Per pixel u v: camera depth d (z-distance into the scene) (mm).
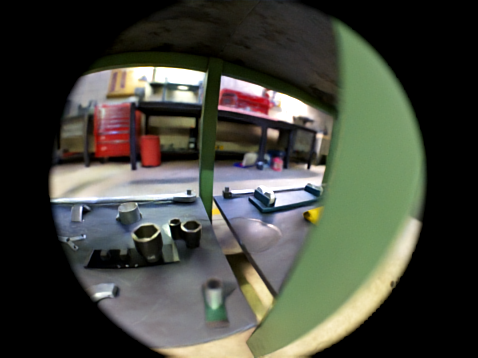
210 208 645
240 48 371
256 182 1557
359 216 62
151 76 1750
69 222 245
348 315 235
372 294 275
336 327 210
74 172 1154
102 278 159
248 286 395
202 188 597
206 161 567
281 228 430
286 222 467
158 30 233
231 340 216
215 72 460
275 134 3405
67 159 1530
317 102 735
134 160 1504
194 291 204
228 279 241
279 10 170
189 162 2304
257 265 283
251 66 500
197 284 220
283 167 2637
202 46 359
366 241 56
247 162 2269
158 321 131
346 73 58
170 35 272
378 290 278
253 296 358
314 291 84
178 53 383
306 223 465
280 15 188
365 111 54
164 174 1504
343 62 57
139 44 276
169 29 241
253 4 162
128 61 313
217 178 1558
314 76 476
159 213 434
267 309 313
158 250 240
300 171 2537
